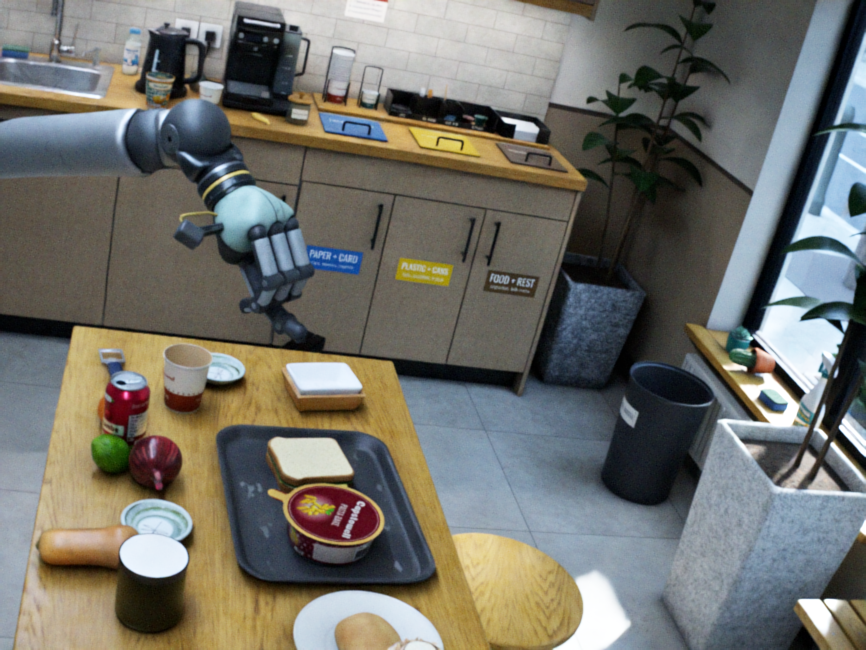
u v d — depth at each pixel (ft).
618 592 10.343
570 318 13.683
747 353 11.879
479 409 13.094
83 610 4.100
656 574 10.764
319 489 4.950
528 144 13.180
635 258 14.988
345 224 12.079
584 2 12.507
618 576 10.588
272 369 6.259
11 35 12.017
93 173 3.916
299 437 5.592
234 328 12.399
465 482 11.531
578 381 14.242
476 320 13.011
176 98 11.591
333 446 5.439
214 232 3.554
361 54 13.050
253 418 5.723
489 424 12.813
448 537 5.165
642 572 10.742
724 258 12.658
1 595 8.258
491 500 11.329
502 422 12.932
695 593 9.735
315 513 4.776
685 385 12.127
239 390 5.952
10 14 11.900
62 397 5.443
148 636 4.068
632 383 11.619
